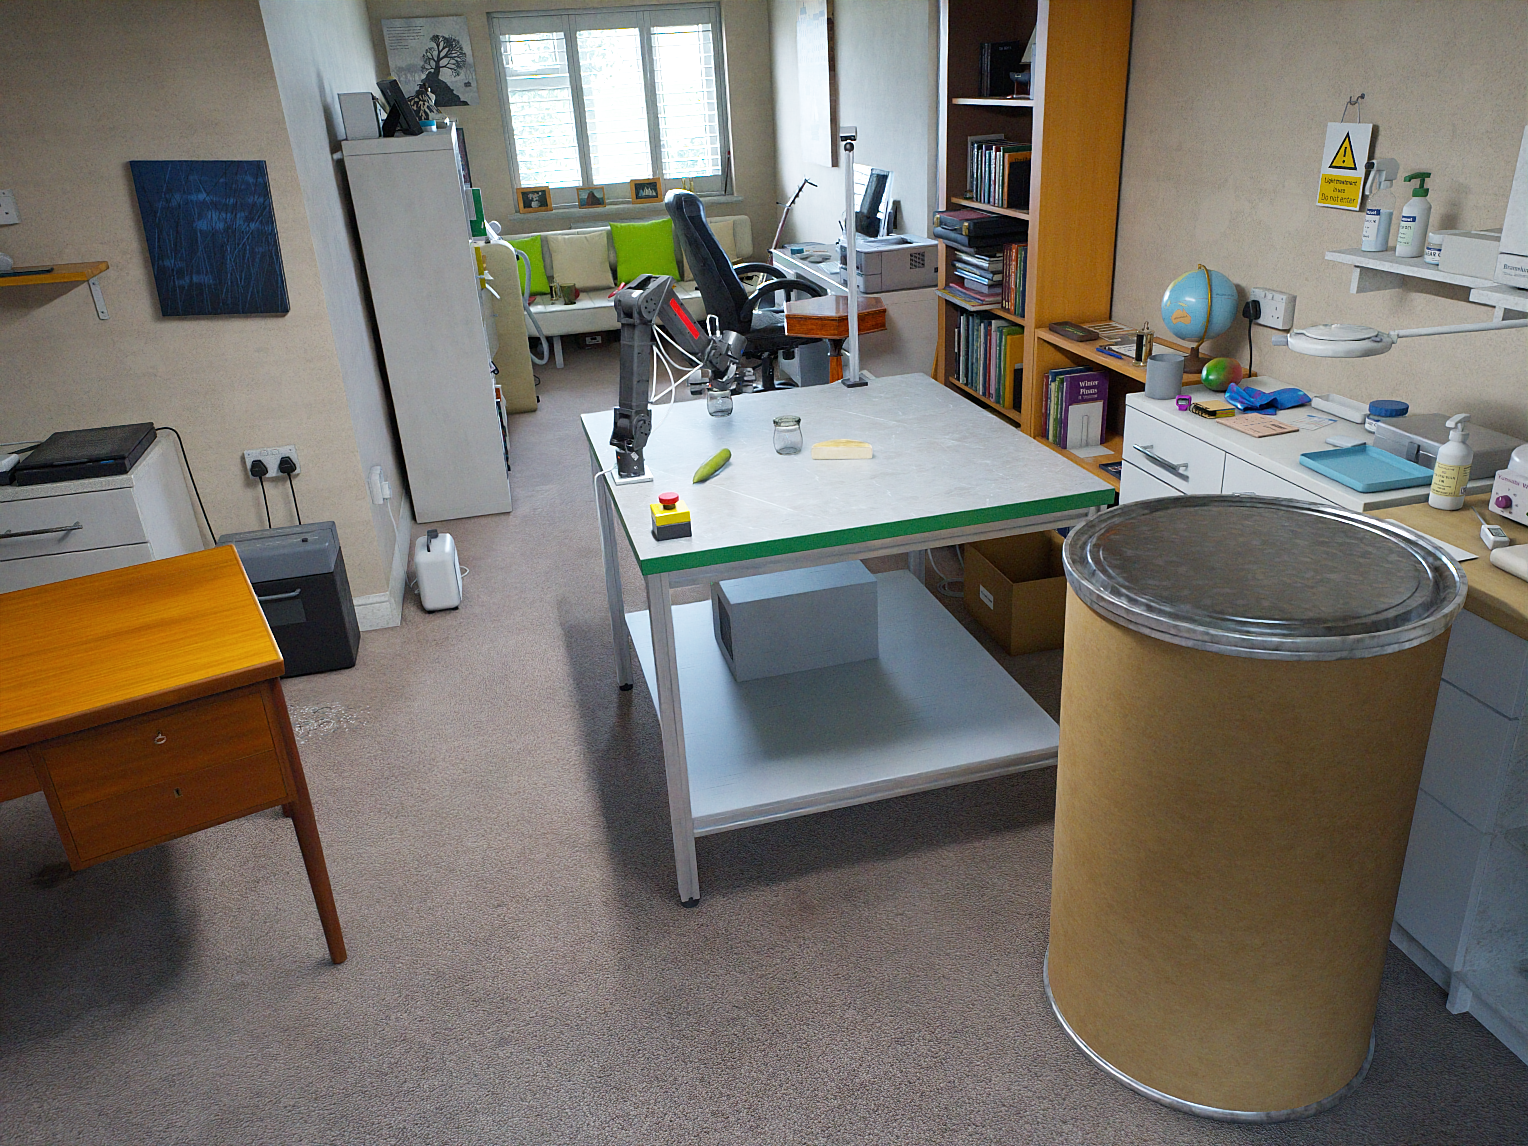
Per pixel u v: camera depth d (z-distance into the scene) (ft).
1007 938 7.731
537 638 12.281
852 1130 6.432
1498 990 6.708
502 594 13.392
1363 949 6.045
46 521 10.033
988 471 8.136
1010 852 8.550
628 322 8.083
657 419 9.858
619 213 26.178
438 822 9.324
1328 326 7.688
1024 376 13.149
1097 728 6.013
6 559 10.080
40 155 10.402
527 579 13.752
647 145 26.466
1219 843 5.712
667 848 8.829
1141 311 12.364
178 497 11.373
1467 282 7.564
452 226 14.376
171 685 6.693
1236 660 5.307
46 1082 7.137
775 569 7.326
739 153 26.289
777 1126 6.483
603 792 9.568
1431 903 6.911
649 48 25.322
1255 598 5.564
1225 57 10.458
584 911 8.225
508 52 25.105
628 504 7.948
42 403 11.166
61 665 7.019
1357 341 7.374
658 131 26.008
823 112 21.936
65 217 10.624
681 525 7.284
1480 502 7.379
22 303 10.808
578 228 25.783
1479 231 7.752
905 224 18.889
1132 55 11.874
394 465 15.239
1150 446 9.831
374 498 12.493
